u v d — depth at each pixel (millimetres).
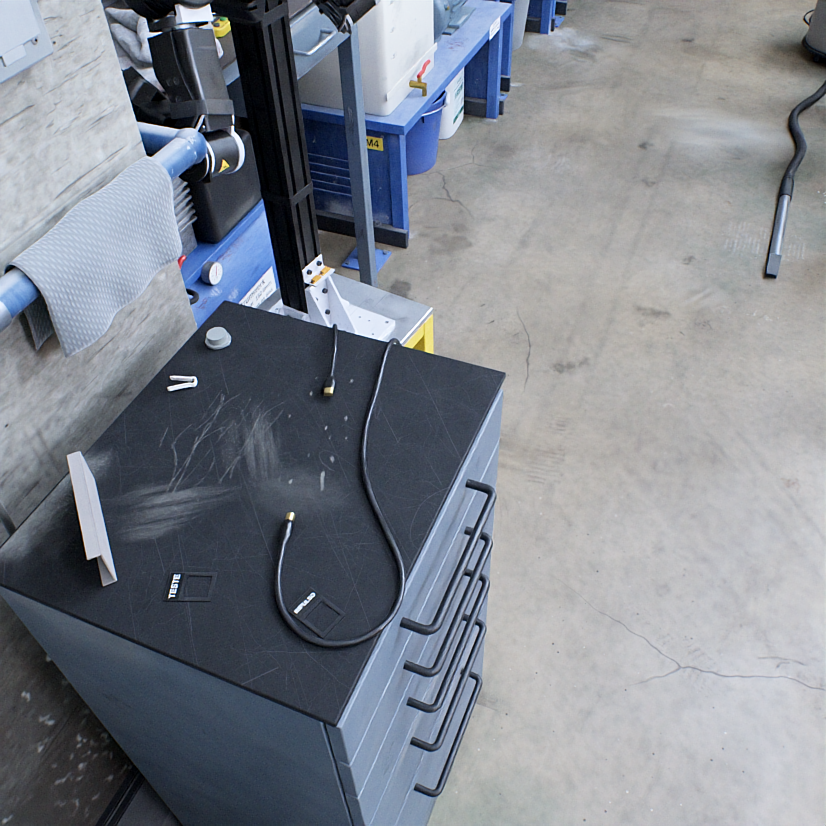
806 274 2399
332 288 1472
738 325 2247
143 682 784
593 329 2253
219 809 1083
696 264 2449
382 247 2561
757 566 1703
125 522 775
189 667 690
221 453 833
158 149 940
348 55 1881
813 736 1451
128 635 690
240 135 1819
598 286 2388
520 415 2031
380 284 2426
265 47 1117
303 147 1275
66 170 819
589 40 3654
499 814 1376
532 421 2015
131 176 852
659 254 2491
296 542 753
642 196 2725
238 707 715
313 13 1641
